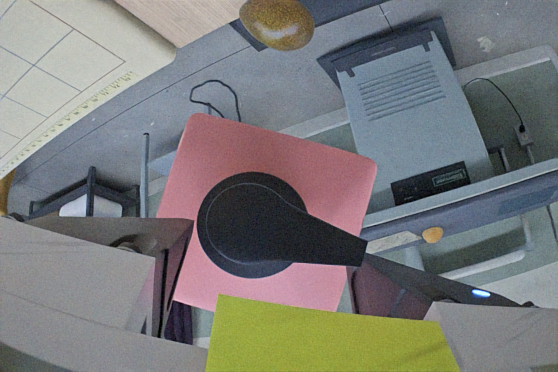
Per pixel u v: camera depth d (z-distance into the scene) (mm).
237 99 2022
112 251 66
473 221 1532
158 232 99
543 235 1598
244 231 101
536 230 1623
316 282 154
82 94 570
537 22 1634
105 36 469
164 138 2341
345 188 158
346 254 105
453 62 1910
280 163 157
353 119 1728
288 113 2282
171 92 1951
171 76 1836
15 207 2904
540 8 1532
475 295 92
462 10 1587
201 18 500
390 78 1703
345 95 1782
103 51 494
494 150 1731
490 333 67
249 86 2005
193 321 2334
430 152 1526
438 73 1603
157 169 2236
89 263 61
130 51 507
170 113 2117
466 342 63
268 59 1830
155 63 542
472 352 61
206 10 488
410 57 1687
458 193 1342
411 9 1585
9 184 2214
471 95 1964
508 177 1268
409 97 1635
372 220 1462
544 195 1358
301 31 451
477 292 94
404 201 1513
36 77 504
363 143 1672
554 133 1691
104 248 66
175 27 507
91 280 58
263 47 1742
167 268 87
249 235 101
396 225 1418
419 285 98
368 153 1649
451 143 1495
